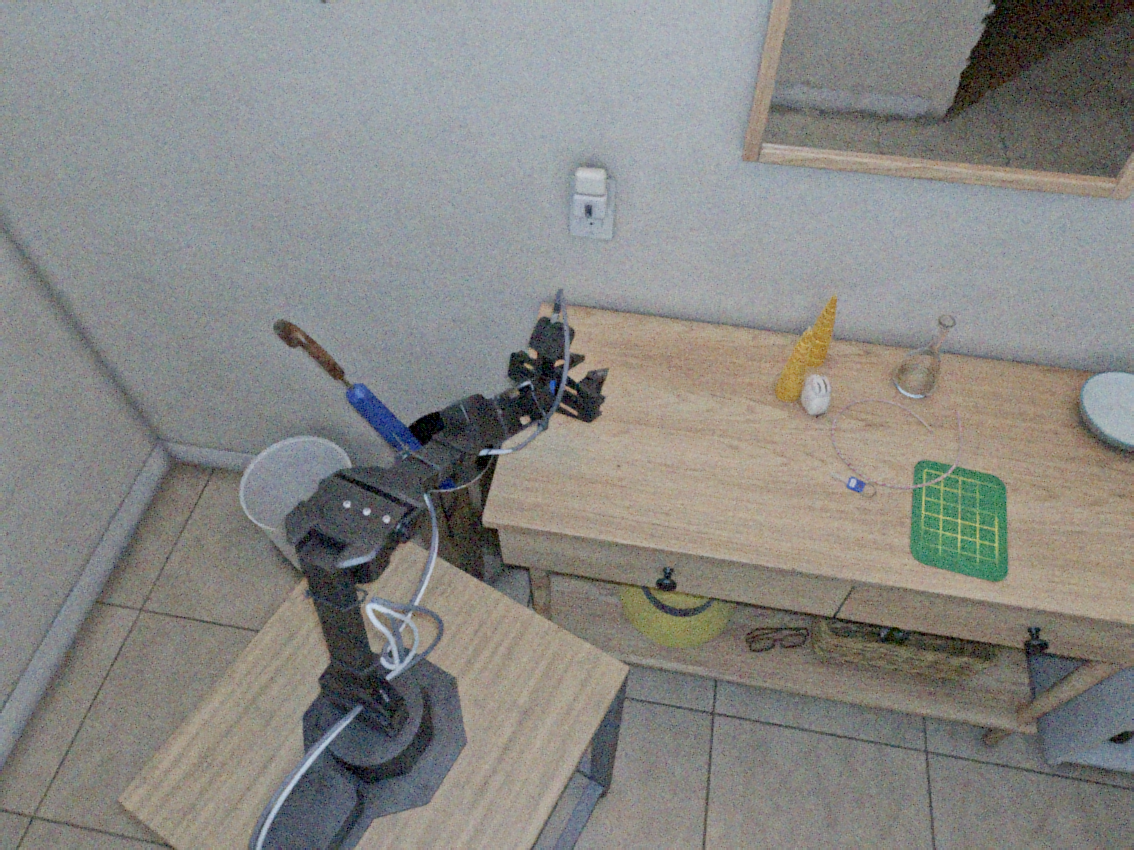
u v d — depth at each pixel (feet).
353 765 3.150
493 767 3.375
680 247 4.228
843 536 3.807
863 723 5.832
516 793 3.315
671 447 4.112
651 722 5.845
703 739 5.773
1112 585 3.653
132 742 5.786
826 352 4.354
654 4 3.245
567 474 4.020
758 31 3.256
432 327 5.115
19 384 5.393
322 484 2.546
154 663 6.124
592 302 4.675
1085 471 4.012
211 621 6.319
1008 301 4.125
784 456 4.075
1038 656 5.975
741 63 3.375
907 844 5.371
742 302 4.462
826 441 4.128
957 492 3.935
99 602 6.418
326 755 3.379
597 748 4.554
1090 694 5.249
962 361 4.436
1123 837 5.389
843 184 3.751
